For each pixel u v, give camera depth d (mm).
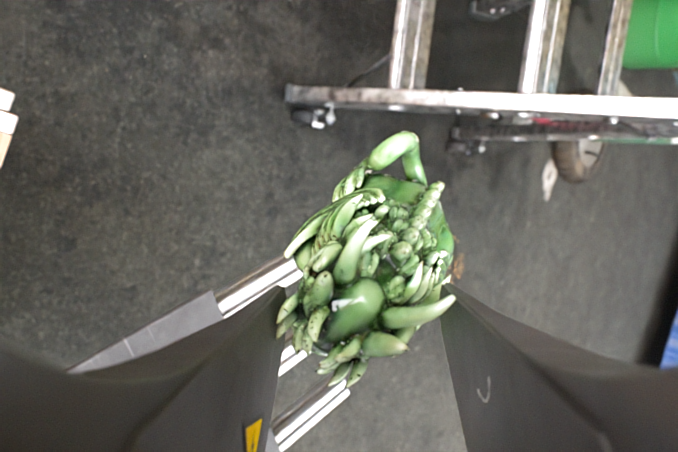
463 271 1672
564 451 62
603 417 54
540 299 2120
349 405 1398
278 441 402
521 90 786
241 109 1011
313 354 1268
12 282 789
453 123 1495
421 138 1407
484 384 98
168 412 63
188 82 927
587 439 56
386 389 1500
